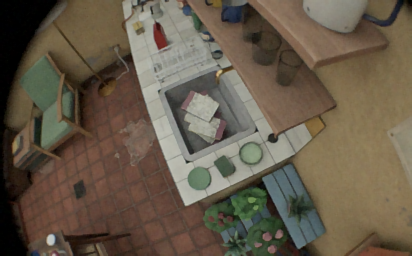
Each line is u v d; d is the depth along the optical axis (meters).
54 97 1.640
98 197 1.793
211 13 0.630
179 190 0.928
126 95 2.097
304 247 1.570
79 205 1.762
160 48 1.114
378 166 0.453
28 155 1.503
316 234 0.982
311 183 0.956
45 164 1.880
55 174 1.848
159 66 1.115
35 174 1.840
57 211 1.727
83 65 1.818
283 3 0.270
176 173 0.949
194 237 1.713
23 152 1.463
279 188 1.051
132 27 1.237
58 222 1.692
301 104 0.526
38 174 1.842
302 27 0.252
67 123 1.523
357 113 0.462
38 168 1.832
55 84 1.539
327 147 0.686
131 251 1.658
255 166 0.956
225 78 1.080
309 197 1.037
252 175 0.948
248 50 0.575
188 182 0.923
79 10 1.162
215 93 1.243
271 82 0.543
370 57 0.330
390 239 0.462
